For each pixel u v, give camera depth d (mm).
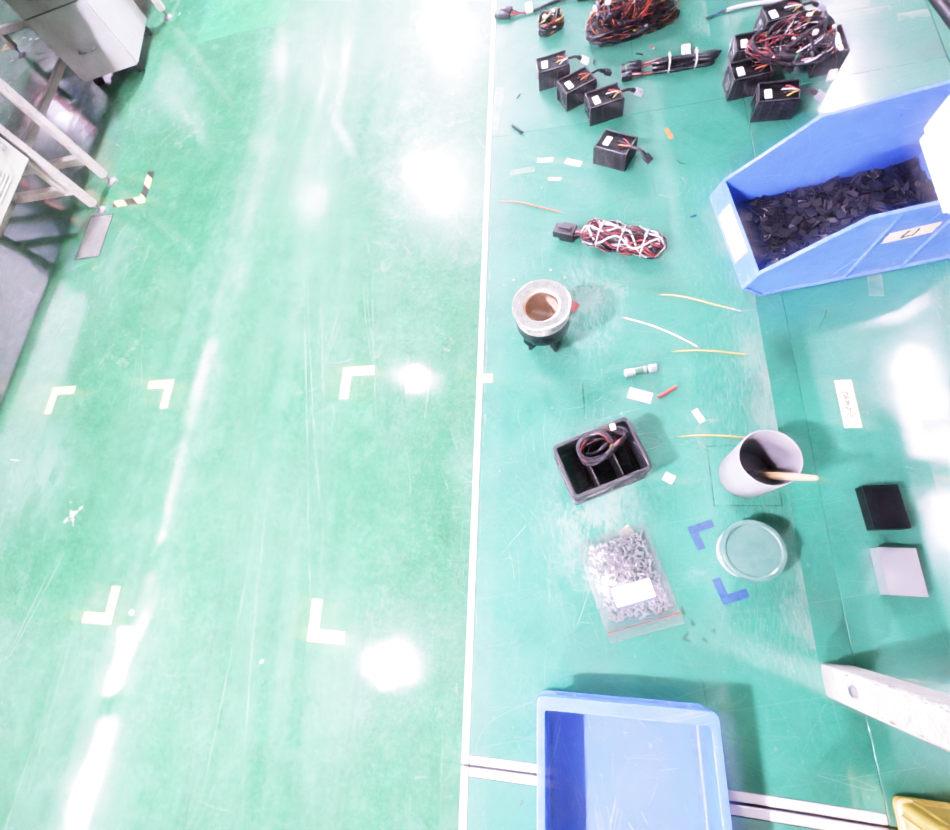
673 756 595
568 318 741
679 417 734
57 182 2365
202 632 1656
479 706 669
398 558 1583
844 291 739
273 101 2535
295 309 2029
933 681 570
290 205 2245
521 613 696
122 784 1551
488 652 689
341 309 1972
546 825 567
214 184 2424
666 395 749
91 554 1867
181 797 1496
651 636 649
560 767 618
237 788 1466
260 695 1541
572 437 700
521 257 893
